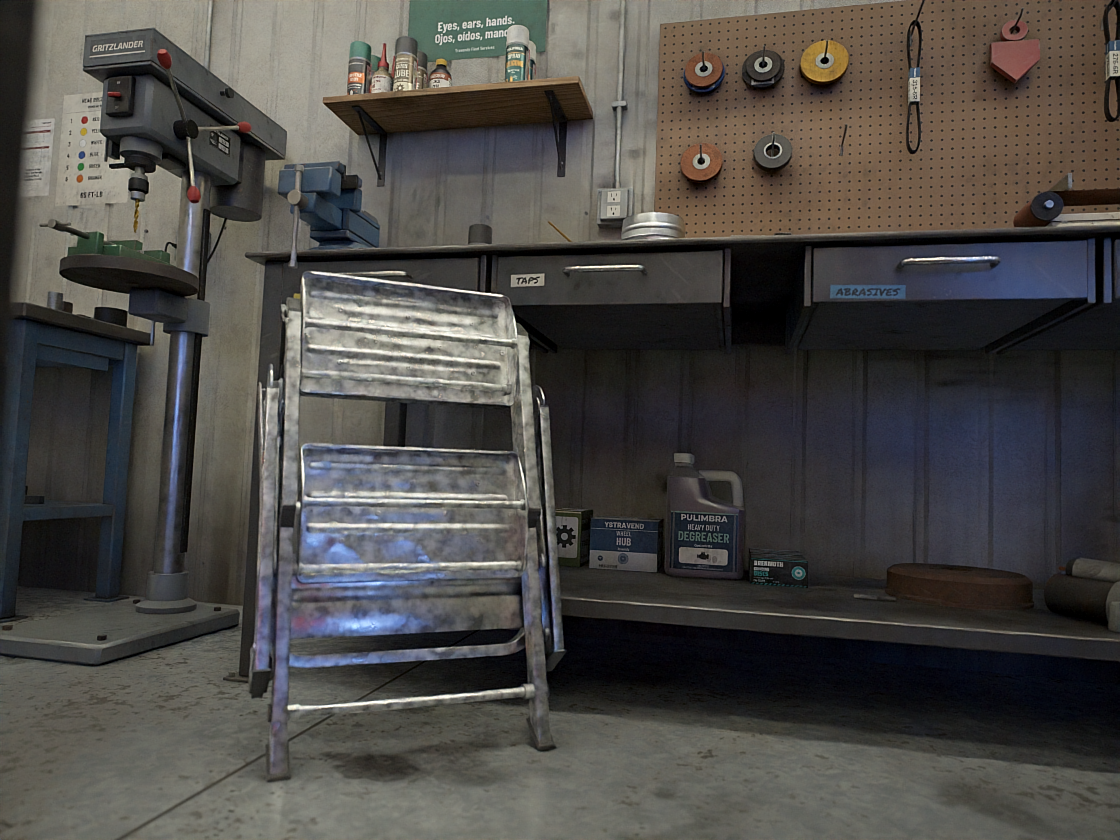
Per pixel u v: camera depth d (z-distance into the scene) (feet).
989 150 6.623
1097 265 4.380
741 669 6.171
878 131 6.845
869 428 6.760
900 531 6.642
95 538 8.522
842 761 4.210
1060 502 6.380
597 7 7.644
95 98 8.952
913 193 6.740
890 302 4.567
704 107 7.220
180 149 6.655
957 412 6.606
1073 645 4.206
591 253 5.028
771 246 4.727
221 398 8.282
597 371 7.356
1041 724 5.023
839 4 7.082
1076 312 4.639
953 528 6.549
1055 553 6.386
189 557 8.232
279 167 8.323
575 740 4.375
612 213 7.223
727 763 4.113
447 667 5.872
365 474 4.346
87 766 3.740
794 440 6.919
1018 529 6.435
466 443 7.607
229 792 3.510
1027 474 6.449
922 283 4.492
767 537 6.891
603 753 4.188
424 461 4.500
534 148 7.682
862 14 6.950
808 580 6.184
